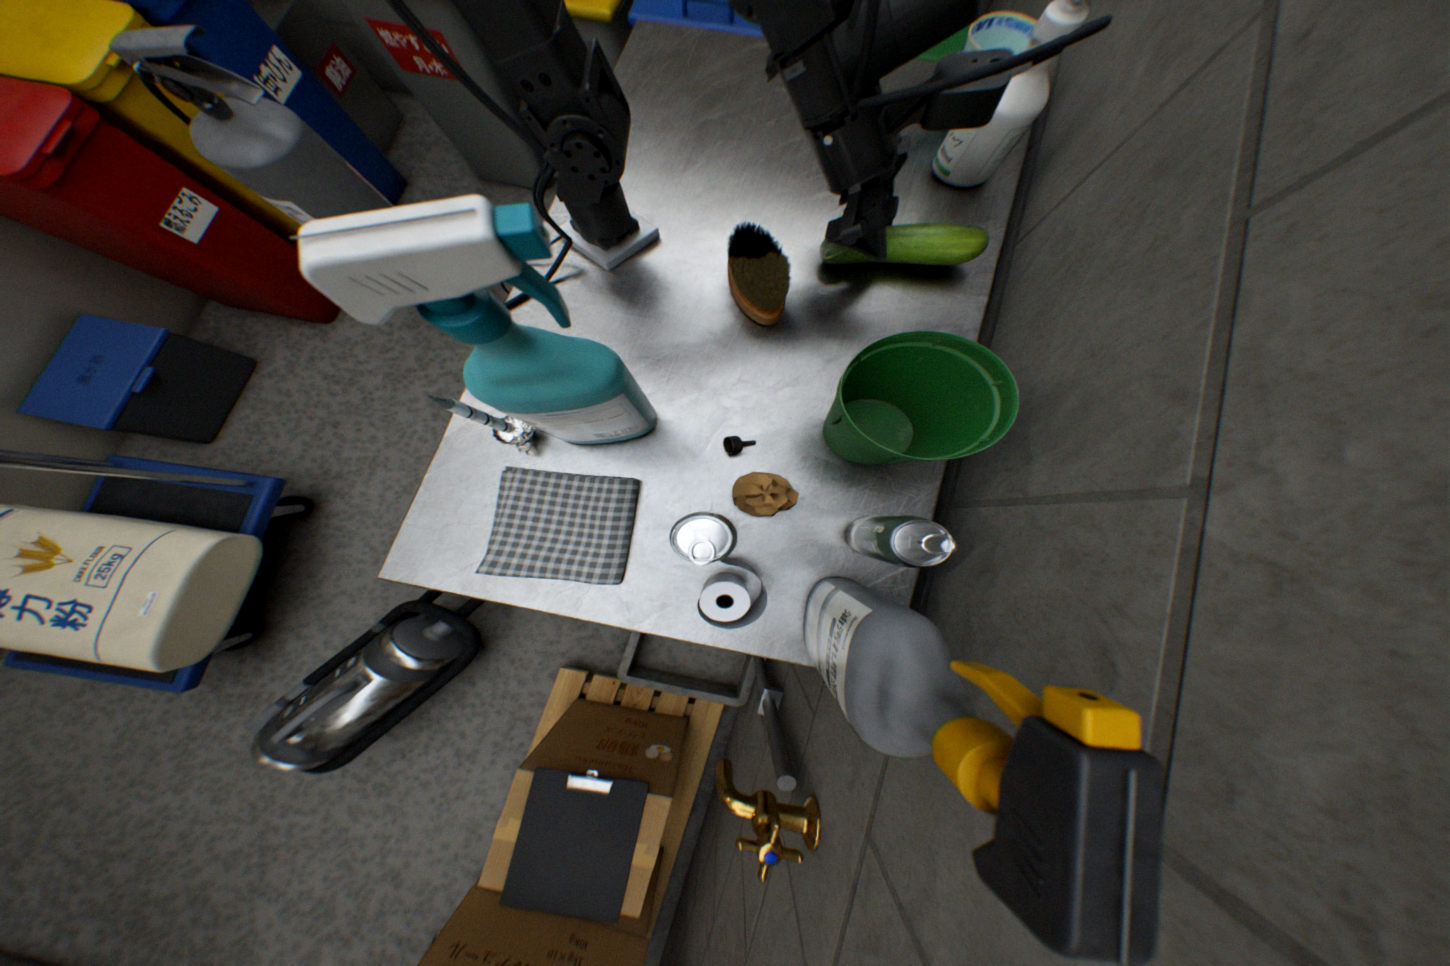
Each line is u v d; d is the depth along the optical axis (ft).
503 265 0.462
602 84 0.933
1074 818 0.333
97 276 3.527
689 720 3.380
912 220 1.396
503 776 3.476
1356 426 0.447
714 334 1.329
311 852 3.387
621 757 2.714
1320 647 0.420
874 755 1.176
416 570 1.207
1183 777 0.492
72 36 2.364
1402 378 0.426
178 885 3.352
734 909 1.916
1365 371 0.455
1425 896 0.324
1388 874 0.343
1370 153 0.514
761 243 1.235
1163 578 0.586
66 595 2.702
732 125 1.464
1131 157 0.946
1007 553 0.915
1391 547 0.397
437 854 3.381
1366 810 0.363
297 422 4.012
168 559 2.768
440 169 4.491
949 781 0.860
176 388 3.605
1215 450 0.575
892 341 0.935
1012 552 0.901
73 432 3.675
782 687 2.373
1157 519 0.621
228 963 3.259
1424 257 0.439
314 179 2.419
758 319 1.307
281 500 3.582
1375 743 0.370
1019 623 0.816
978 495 1.097
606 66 0.909
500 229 0.426
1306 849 0.387
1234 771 0.452
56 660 3.070
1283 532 0.477
